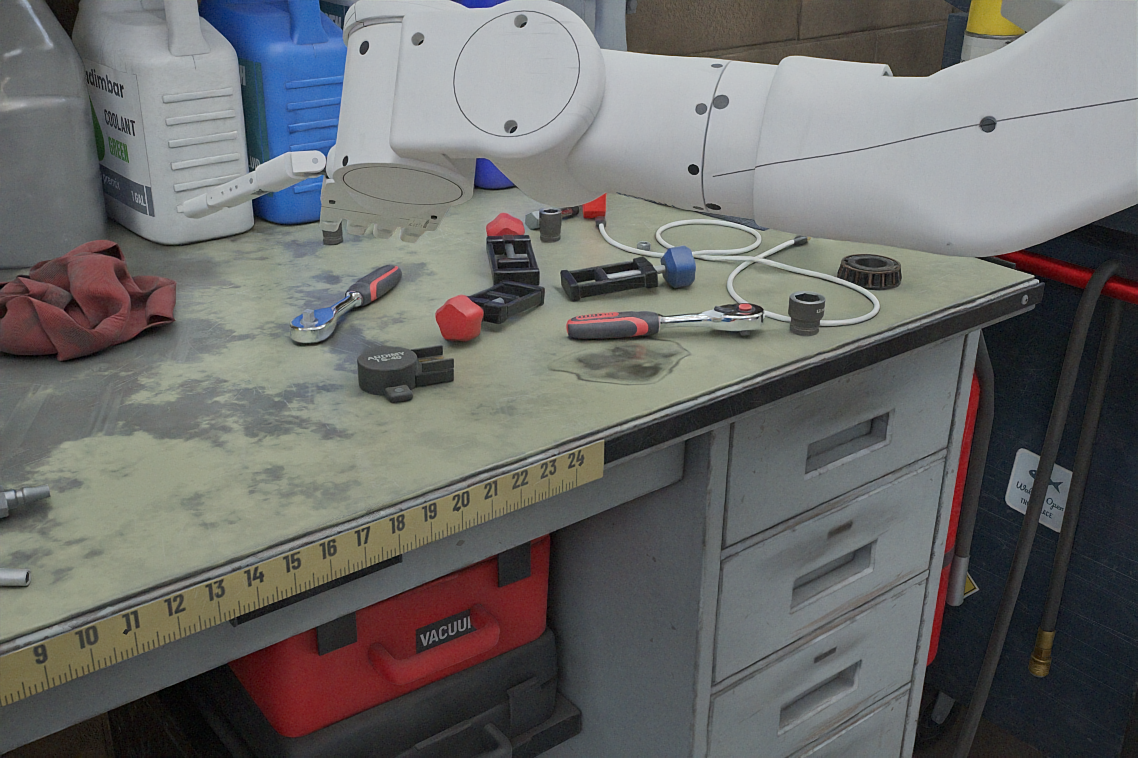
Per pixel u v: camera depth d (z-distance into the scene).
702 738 1.143
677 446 1.022
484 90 0.600
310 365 0.941
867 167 0.556
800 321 1.002
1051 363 1.536
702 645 1.094
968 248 0.532
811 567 1.165
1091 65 0.505
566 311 1.052
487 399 0.889
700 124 0.585
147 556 0.695
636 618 1.156
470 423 0.853
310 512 0.741
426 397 0.891
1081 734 1.639
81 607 0.649
